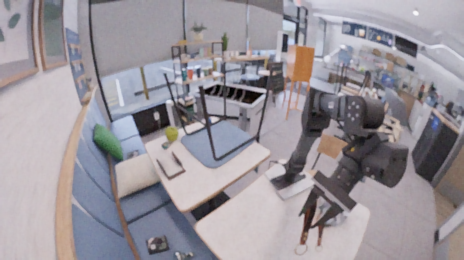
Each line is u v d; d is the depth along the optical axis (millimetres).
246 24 2685
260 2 2623
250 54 2832
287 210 581
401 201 1032
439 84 2199
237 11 2409
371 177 165
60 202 262
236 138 1008
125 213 755
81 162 573
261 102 1659
